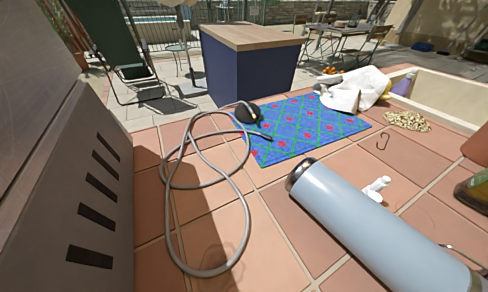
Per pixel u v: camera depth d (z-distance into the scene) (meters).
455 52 4.224
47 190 0.122
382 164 0.352
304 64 3.548
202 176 0.323
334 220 0.210
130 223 0.226
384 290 0.201
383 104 0.549
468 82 0.672
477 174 0.281
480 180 0.264
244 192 0.298
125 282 0.173
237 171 0.333
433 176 0.330
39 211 0.111
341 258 0.228
